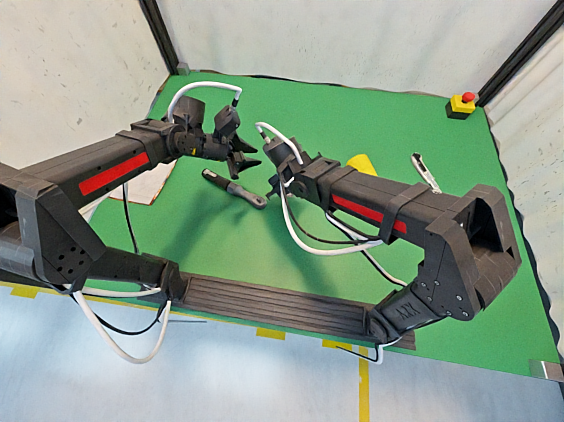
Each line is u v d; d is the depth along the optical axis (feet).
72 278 0.875
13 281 1.676
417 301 1.026
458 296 0.729
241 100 3.130
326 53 2.919
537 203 2.231
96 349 3.997
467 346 1.878
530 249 4.469
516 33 2.422
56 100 1.971
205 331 4.110
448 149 2.753
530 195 2.277
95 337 4.076
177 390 3.745
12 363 3.912
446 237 0.654
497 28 2.409
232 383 3.782
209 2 2.626
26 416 3.608
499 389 3.729
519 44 2.513
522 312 1.985
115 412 3.626
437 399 3.678
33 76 1.782
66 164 0.862
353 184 1.043
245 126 2.926
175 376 3.826
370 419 3.576
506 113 2.738
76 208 0.878
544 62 2.356
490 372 3.828
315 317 1.885
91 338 4.070
